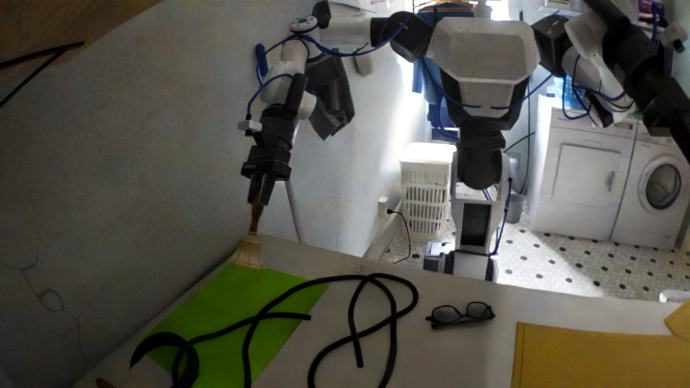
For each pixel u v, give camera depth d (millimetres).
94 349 488
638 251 1709
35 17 126
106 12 194
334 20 820
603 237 1892
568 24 351
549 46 646
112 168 529
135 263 595
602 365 387
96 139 487
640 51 249
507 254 1990
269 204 1016
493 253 861
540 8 2009
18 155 344
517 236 2168
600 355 408
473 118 779
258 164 646
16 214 348
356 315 625
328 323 609
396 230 2385
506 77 686
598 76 527
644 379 316
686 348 311
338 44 845
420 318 599
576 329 484
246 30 801
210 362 515
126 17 235
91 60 443
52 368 386
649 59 242
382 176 1989
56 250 425
